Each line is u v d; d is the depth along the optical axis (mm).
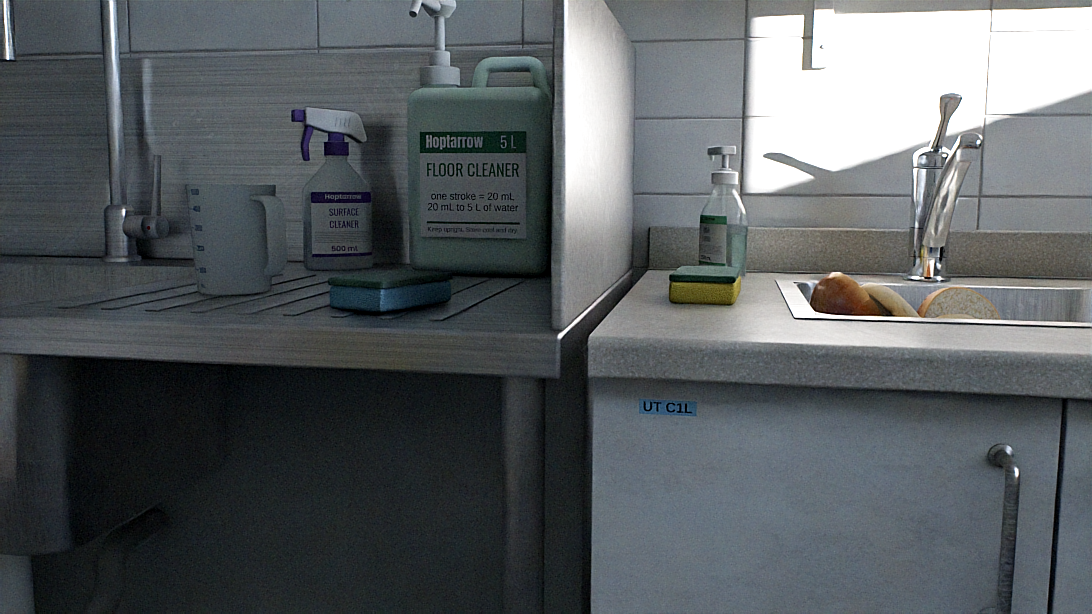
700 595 762
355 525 1451
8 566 1185
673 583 765
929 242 1133
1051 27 1187
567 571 1395
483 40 1324
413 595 1447
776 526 744
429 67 1183
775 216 1278
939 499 717
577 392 1359
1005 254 1211
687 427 747
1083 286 1116
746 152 1275
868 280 1173
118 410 1054
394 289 849
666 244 1291
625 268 1219
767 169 1273
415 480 1423
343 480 1446
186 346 804
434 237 1191
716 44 1266
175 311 864
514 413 789
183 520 1507
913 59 1222
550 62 1286
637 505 763
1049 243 1200
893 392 714
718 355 716
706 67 1272
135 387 1082
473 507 1411
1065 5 1181
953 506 716
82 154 1436
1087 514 699
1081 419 691
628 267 1257
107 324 815
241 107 1378
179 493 1503
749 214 1284
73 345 824
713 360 717
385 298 837
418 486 1423
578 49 789
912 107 1229
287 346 786
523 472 794
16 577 1190
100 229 1446
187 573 1518
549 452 1378
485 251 1181
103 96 1418
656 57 1283
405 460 1422
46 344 829
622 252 1178
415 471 1421
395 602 1454
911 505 722
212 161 1397
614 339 733
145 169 1419
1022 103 1204
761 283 1131
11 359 945
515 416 789
